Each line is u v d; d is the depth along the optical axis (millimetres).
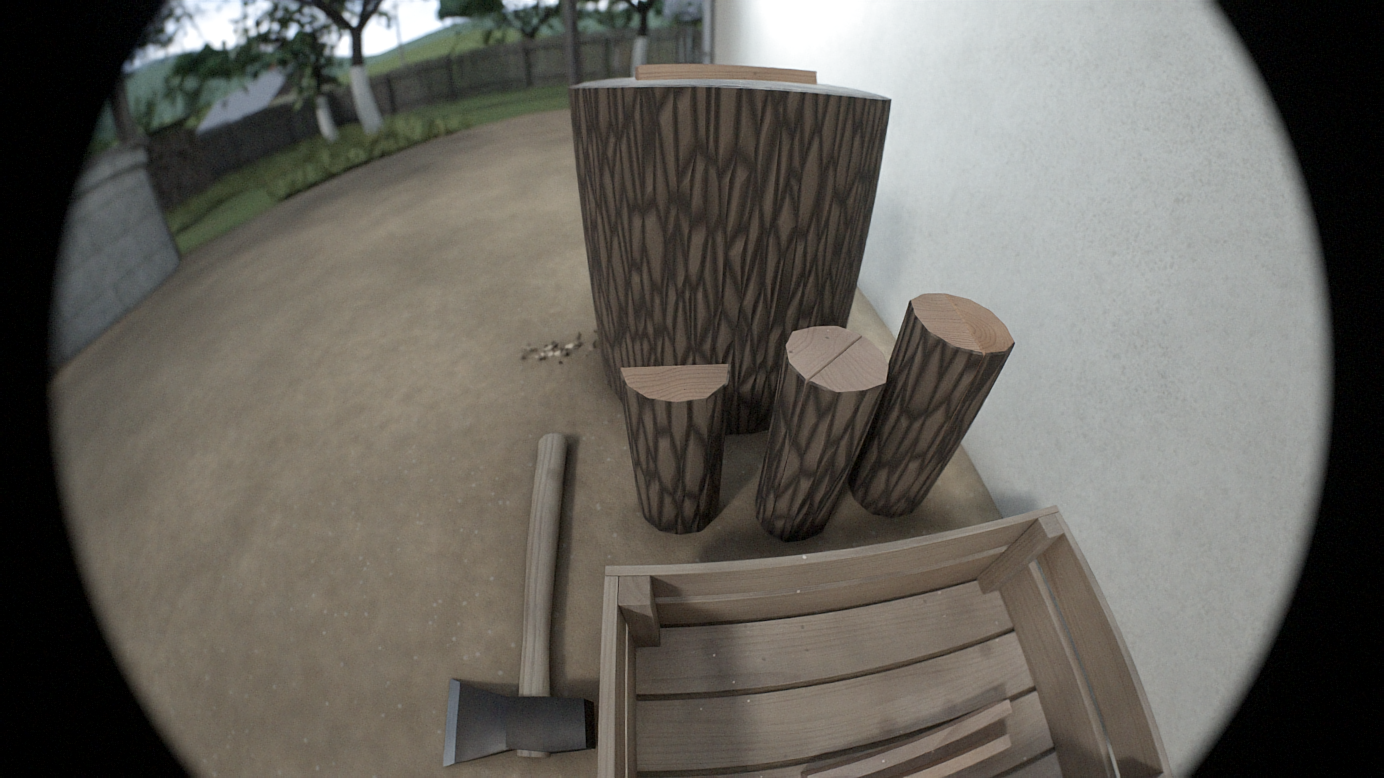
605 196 396
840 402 294
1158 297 221
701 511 413
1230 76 103
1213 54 109
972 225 473
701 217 366
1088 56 230
